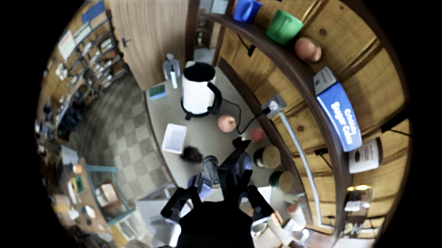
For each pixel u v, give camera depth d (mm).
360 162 76
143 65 917
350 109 70
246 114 554
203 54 1966
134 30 384
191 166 401
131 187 833
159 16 421
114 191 569
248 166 379
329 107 104
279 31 129
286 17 90
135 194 819
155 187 966
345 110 79
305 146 354
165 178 1051
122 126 1051
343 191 81
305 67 166
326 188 265
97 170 399
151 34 587
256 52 357
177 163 389
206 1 898
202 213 80
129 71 1355
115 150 902
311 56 141
